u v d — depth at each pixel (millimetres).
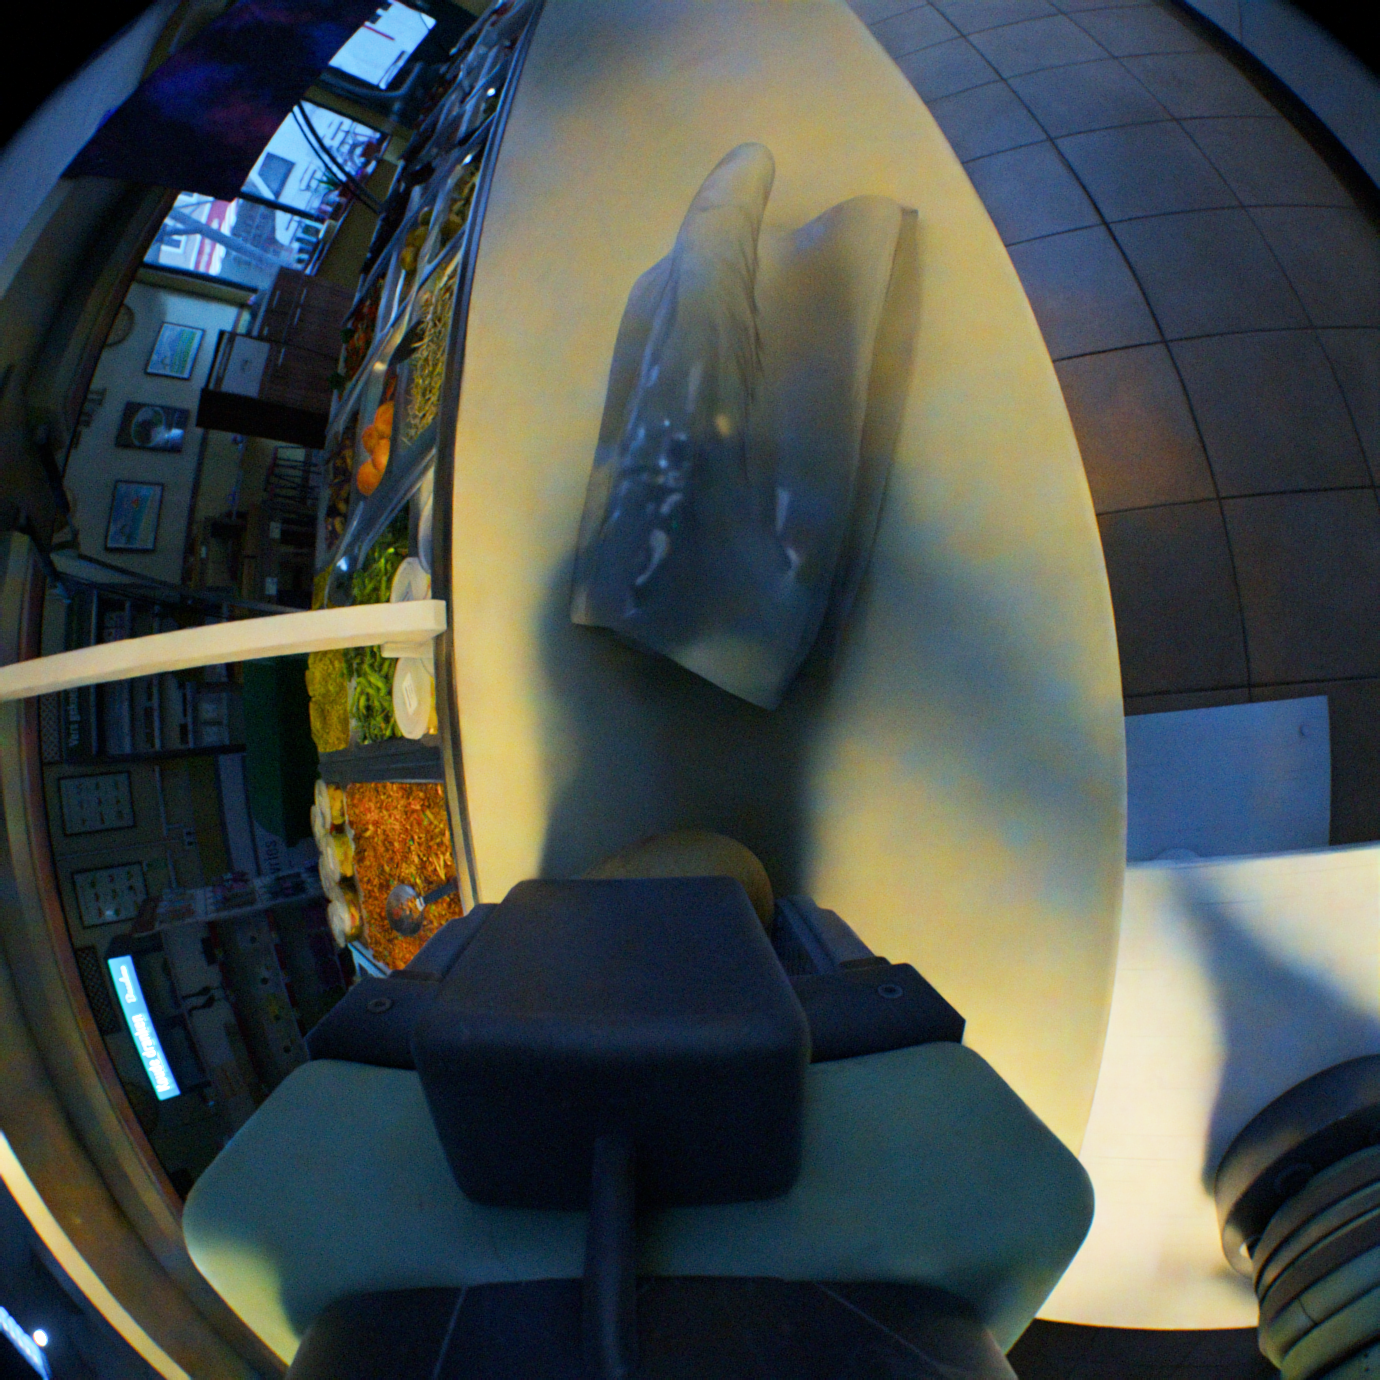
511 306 222
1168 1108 207
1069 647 102
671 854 117
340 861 674
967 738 118
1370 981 138
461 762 260
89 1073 186
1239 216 380
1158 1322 173
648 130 158
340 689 639
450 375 268
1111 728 98
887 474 123
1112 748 98
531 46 237
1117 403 630
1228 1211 144
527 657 217
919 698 124
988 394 105
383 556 500
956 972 122
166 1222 186
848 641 134
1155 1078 215
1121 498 657
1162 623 645
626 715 183
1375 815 434
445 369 265
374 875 558
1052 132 529
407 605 246
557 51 208
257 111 143
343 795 680
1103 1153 229
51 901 205
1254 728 558
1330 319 346
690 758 168
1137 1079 222
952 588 117
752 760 154
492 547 231
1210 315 489
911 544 121
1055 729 106
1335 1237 69
